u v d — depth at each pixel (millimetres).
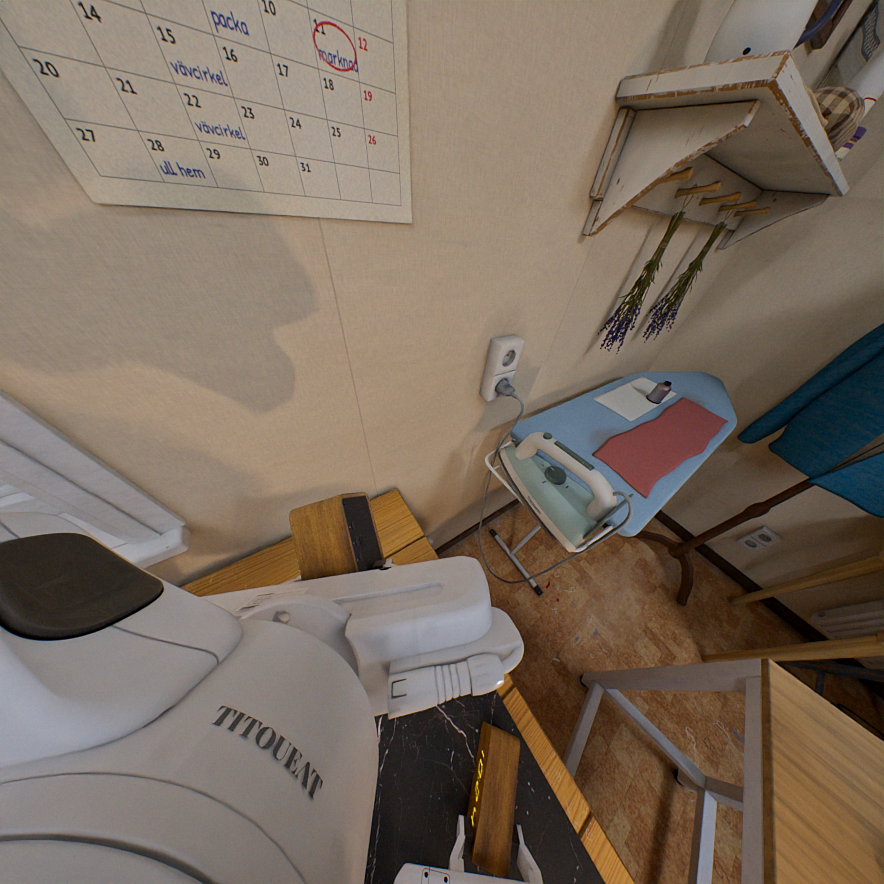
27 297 200
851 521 986
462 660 102
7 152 164
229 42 181
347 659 108
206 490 384
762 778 378
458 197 327
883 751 402
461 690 92
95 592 58
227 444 359
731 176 618
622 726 921
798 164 488
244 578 467
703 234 760
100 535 366
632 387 937
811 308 897
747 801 375
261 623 72
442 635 108
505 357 560
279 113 211
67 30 151
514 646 107
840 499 990
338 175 253
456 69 254
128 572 65
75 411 254
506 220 383
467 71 259
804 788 364
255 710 51
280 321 303
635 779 837
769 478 1130
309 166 238
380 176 270
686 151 346
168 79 177
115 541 363
